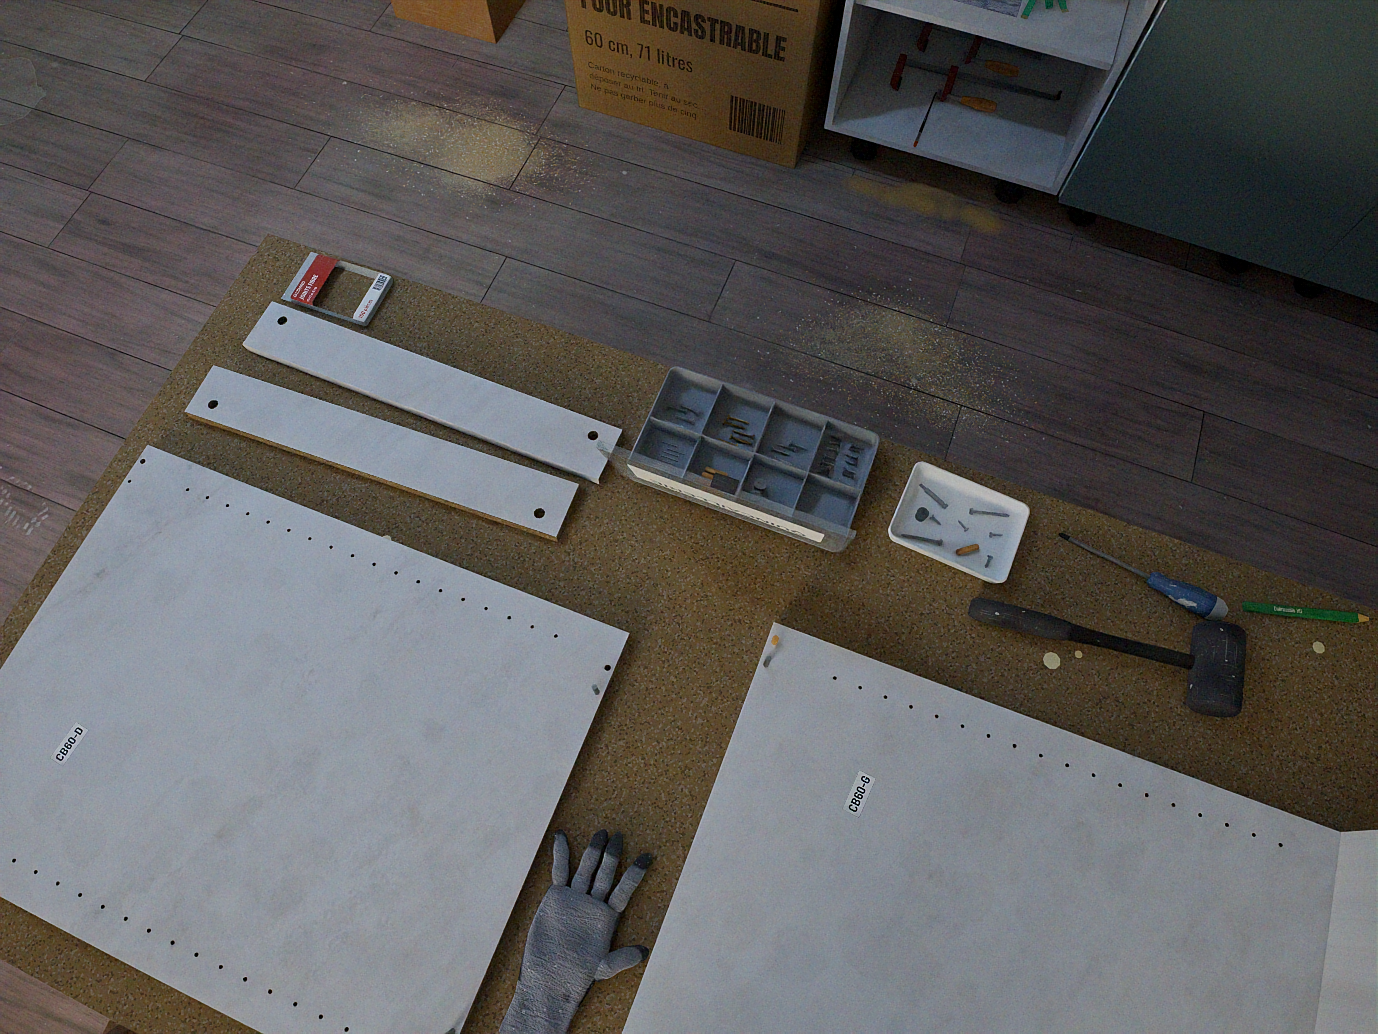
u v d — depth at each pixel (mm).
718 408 1200
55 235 2273
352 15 2565
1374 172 1716
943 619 1093
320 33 2539
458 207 2290
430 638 1070
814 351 2119
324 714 1036
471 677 1052
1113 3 1844
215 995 924
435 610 1083
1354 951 889
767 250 2231
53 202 2315
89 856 977
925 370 2098
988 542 1126
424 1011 919
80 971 948
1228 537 1936
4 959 952
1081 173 1996
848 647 1080
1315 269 1974
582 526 1142
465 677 1052
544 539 1135
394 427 1177
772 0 1900
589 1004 937
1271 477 1989
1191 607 1076
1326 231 1877
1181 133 1811
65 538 1140
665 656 1078
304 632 1073
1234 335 2132
